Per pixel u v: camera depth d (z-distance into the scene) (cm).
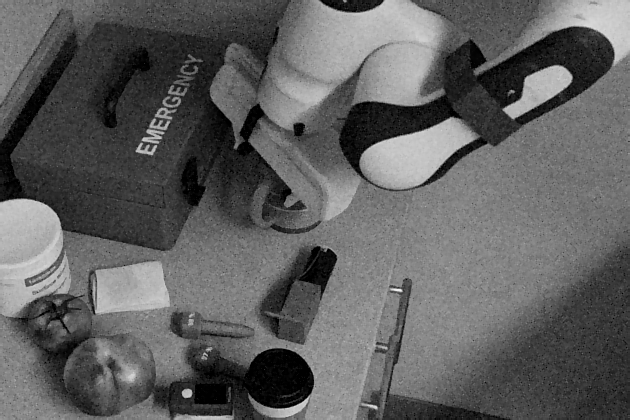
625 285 164.0
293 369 101.3
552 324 177.0
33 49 134.9
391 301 185.4
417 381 201.9
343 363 114.2
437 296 180.6
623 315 169.6
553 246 162.5
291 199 115.6
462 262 171.9
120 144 119.6
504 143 149.2
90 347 107.9
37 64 133.2
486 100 83.2
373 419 215.7
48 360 117.3
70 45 141.8
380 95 90.2
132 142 119.6
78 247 126.6
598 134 142.3
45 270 115.7
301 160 106.3
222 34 149.1
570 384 188.2
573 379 186.9
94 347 107.9
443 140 87.9
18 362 117.4
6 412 113.7
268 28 145.8
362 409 168.5
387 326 191.3
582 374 184.9
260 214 119.2
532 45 79.2
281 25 95.3
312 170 106.0
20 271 114.0
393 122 88.3
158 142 119.2
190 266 123.6
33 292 117.3
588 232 157.7
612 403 188.7
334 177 106.1
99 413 108.9
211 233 126.3
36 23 133.8
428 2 134.2
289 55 95.1
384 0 88.6
